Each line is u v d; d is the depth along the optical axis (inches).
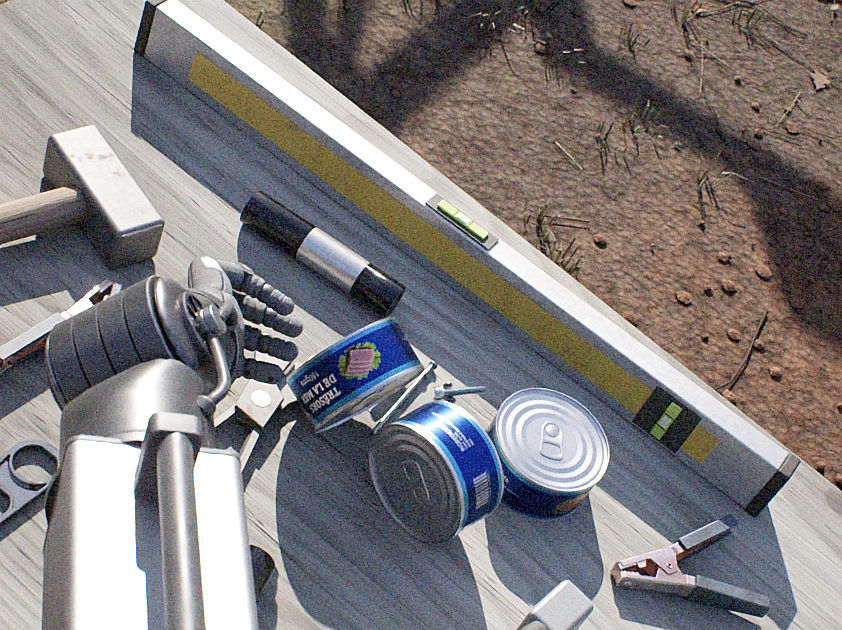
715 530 43.07
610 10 114.66
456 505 38.66
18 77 46.44
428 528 39.85
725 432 43.90
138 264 43.32
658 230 100.20
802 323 98.97
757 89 114.40
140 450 25.27
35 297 41.38
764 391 93.75
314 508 40.02
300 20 101.67
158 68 48.75
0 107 45.40
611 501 43.54
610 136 104.78
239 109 47.69
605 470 42.08
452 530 39.13
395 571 39.61
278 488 40.05
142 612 23.45
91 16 49.26
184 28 47.20
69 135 43.36
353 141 46.44
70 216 42.39
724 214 103.49
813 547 44.99
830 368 97.03
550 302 44.92
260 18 100.42
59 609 23.93
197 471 26.23
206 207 45.59
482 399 44.38
